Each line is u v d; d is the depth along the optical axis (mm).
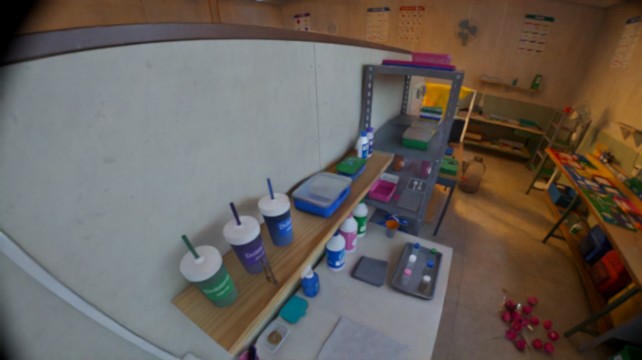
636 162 1582
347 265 1043
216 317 385
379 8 3760
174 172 352
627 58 1767
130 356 335
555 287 1636
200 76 334
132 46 229
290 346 732
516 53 3184
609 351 1127
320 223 618
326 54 629
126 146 269
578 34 2539
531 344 1267
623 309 1111
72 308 239
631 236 1122
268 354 704
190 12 2973
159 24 243
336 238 894
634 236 1121
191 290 429
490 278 1767
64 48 164
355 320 820
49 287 203
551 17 2607
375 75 1021
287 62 504
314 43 563
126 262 309
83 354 256
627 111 1768
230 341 350
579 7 2321
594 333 1140
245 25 364
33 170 176
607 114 2118
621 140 1832
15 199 164
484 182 3156
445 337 1381
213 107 379
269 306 409
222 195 466
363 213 1085
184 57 298
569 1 2333
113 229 281
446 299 1626
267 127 524
